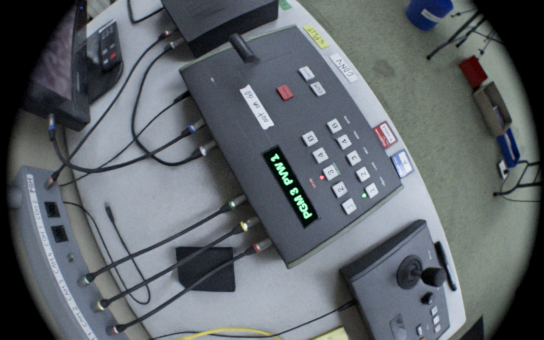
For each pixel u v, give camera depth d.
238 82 0.345
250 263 0.379
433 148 1.147
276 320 0.372
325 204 0.335
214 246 0.381
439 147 1.148
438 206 1.123
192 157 0.358
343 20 1.203
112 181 0.388
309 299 0.375
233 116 0.336
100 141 0.394
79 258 0.267
